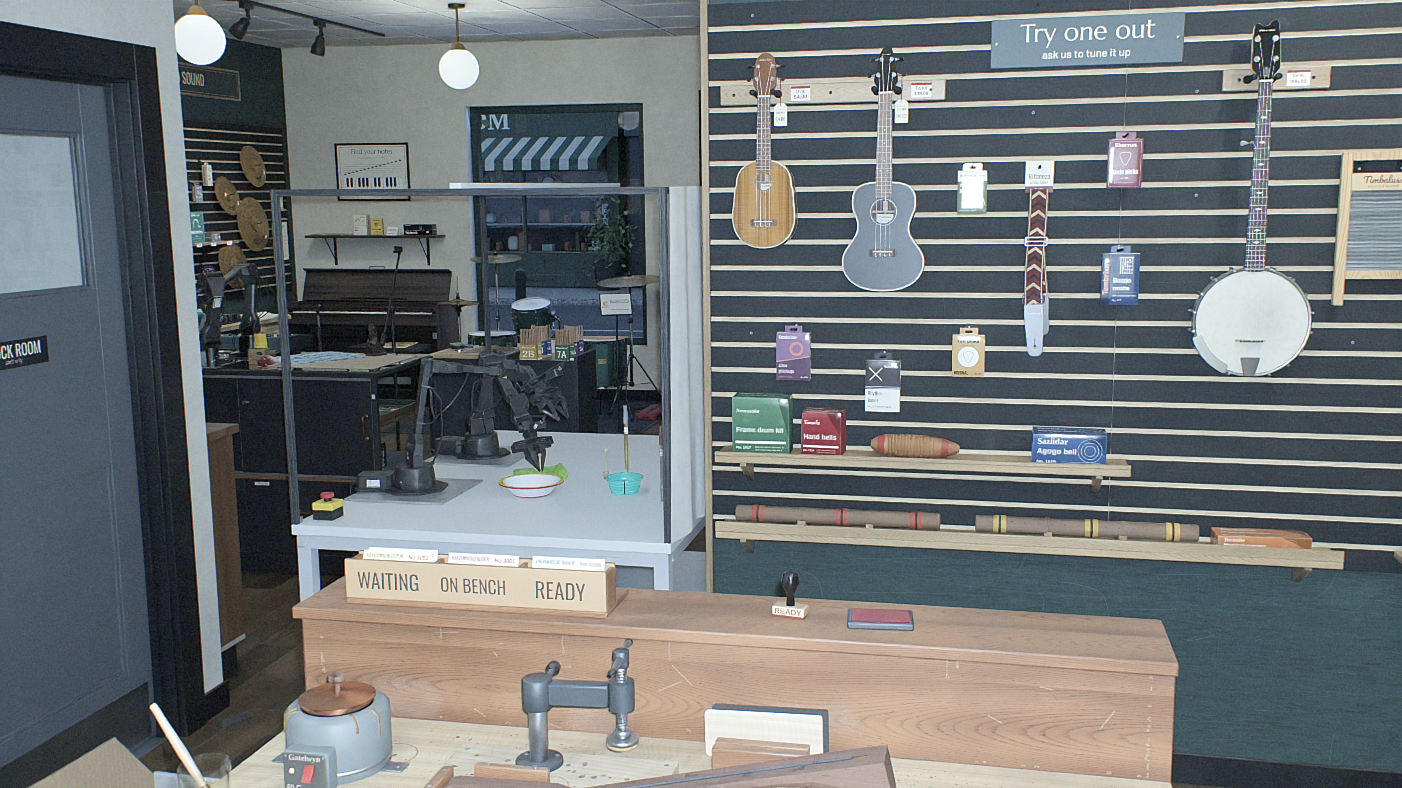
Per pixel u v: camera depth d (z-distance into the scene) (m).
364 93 10.730
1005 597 3.831
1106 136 3.556
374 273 10.857
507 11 8.654
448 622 2.042
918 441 3.675
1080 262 3.621
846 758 1.671
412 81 10.627
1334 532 3.592
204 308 5.992
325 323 10.648
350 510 4.152
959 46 3.614
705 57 3.748
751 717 1.911
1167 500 3.672
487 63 10.470
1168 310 3.592
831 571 3.931
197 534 4.243
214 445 4.581
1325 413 3.549
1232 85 3.451
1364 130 3.423
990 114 3.611
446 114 10.609
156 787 3.618
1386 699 3.651
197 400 4.225
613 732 1.901
